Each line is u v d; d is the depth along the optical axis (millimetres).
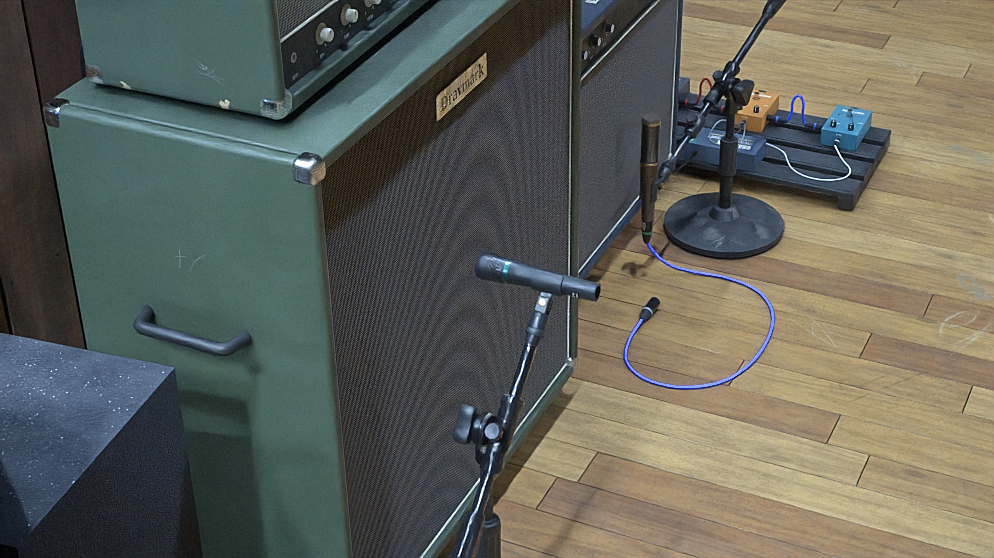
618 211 3017
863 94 3635
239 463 2012
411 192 1979
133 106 1843
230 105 1794
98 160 1853
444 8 2063
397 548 2183
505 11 2086
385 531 2134
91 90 1880
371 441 2032
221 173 1780
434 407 2192
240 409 1961
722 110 3440
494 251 2263
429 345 2131
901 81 3688
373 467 2055
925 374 2739
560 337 2597
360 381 1966
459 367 2241
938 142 3438
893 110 3566
